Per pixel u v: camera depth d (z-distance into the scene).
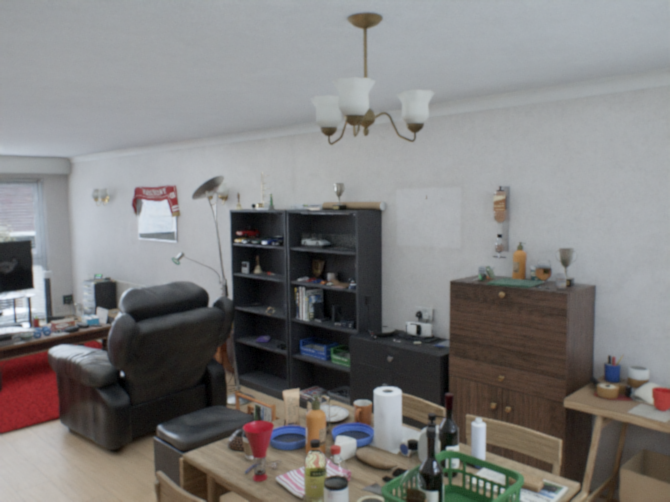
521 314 3.255
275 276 5.149
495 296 3.361
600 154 3.271
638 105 3.116
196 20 2.042
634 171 3.154
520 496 1.814
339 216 4.734
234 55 2.544
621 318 3.261
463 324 3.529
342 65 2.760
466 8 1.948
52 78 2.993
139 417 4.168
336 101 2.146
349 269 4.701
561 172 3.434
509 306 3.303
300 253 4.909
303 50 2.471
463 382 3.562
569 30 2.231
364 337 4.169
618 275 3.254
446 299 4.078
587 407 2.859
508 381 3.345
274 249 5.361
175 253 6.664
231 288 5.929
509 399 3.350
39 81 3.066
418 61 2.700
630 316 3.227
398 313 4.396
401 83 3.219
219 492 2.325
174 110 4.102
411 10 1.960
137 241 7.299
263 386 5.210
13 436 4.389
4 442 4.284
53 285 8.729
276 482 2.086
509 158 3.660
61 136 5.706
